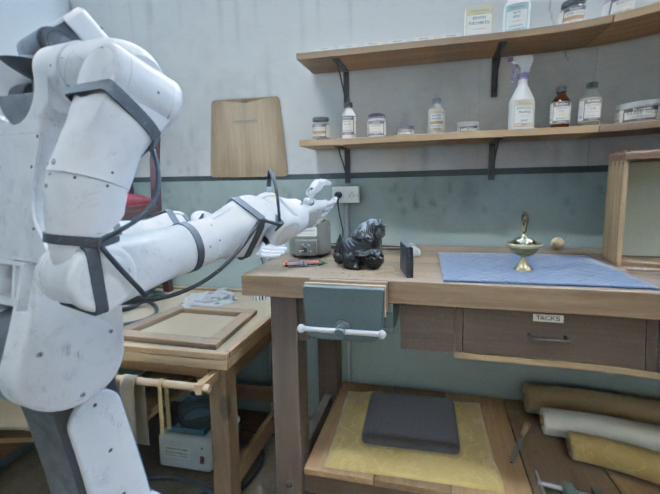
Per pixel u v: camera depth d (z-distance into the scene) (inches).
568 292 39.60
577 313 39.65
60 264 19.96
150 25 75.10
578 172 61.02
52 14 75.15
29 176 25.36
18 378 23.73
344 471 50.74
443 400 61.44
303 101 69.94
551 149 61.55
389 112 66.65
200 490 60.10
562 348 42.56
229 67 72.43
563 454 53.63
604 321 41.26
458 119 64.20
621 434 54.34
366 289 41.43
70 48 23.46
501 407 64.22
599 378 64.13
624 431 54.41
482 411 63.21
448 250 62.06
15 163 26.12
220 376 49.92
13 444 66.48
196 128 75.58
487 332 44.23
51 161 19.64
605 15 53.51
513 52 59.33
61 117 25.01
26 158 25.49
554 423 55.98
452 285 42.23
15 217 26.22
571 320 41.99
